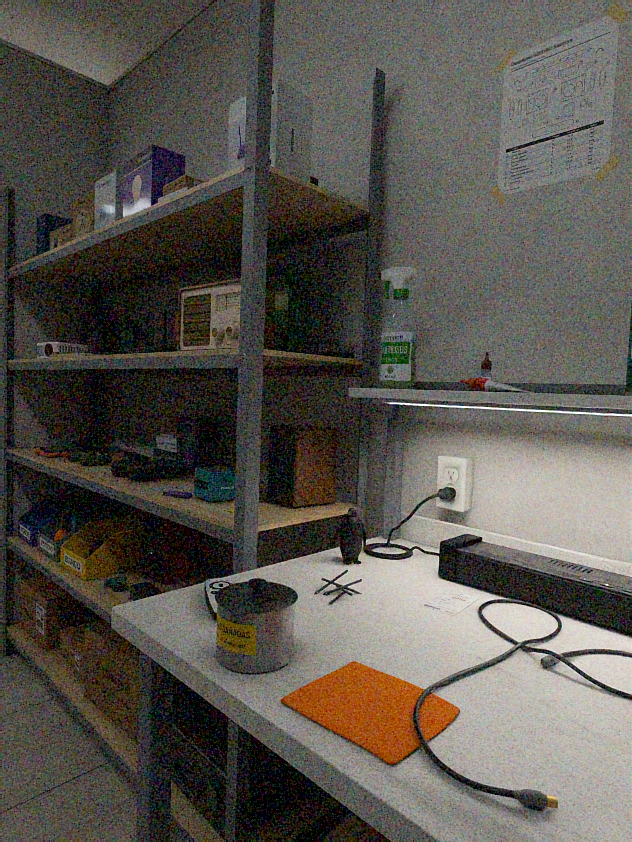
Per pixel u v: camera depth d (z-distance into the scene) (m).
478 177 1.157
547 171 1.053
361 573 1.014
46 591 2.103
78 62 2.627
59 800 1.467
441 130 1.219
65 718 1.826
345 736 0.527
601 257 0.988
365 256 1.381
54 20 2.328
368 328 1.297
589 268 1.002
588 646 0.746
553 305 1.050
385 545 1.188
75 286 2.367
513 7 1.097
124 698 1.575
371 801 0.457
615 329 0.973
